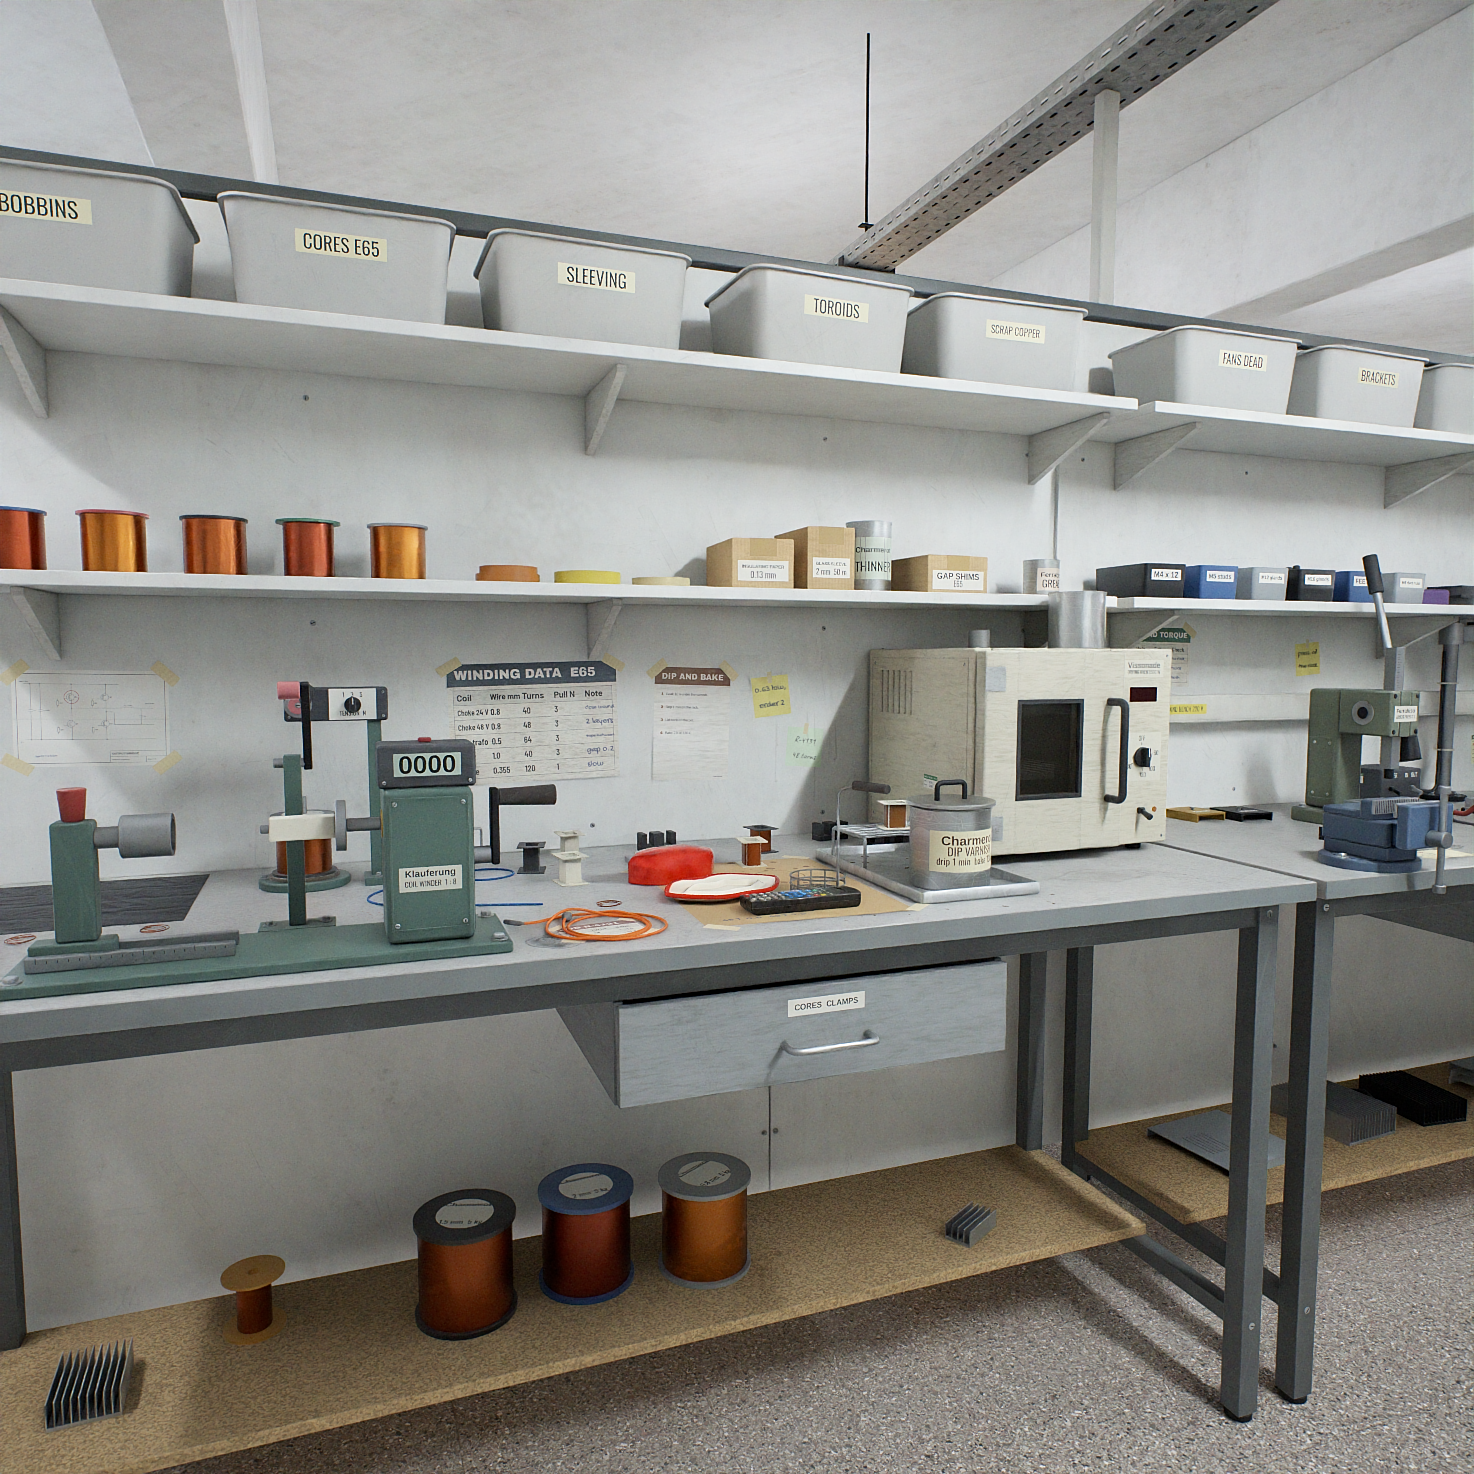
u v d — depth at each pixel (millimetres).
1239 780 2474
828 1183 2120
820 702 2079
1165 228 4206
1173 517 2347
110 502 1629
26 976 1110
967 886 1550
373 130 3818
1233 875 1692
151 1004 1082
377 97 3591
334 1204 1840
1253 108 3658
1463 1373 1859
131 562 1514
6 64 3392
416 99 3604
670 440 1931
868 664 2109
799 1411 1764
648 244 1901
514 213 4535
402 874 1223
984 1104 2306
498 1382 1555
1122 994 2417
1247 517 2421
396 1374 1557
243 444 1687
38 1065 1091
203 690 1694
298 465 1717
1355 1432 1717
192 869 1709
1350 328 6121
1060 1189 2097
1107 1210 2018
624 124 3773
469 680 1838
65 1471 1371
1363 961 2682
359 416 1744
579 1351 1608
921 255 5008
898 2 3066
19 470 1584
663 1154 2050
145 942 1196
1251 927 1678
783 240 4828
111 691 1648
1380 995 2714
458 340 1536
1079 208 4479
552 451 1858
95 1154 1703
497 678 1855
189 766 1696
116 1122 1710
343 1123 1834
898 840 1893
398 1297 1743
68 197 1372
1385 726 2074
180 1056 1735
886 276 2070
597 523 1896
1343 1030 2676
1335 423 2139
